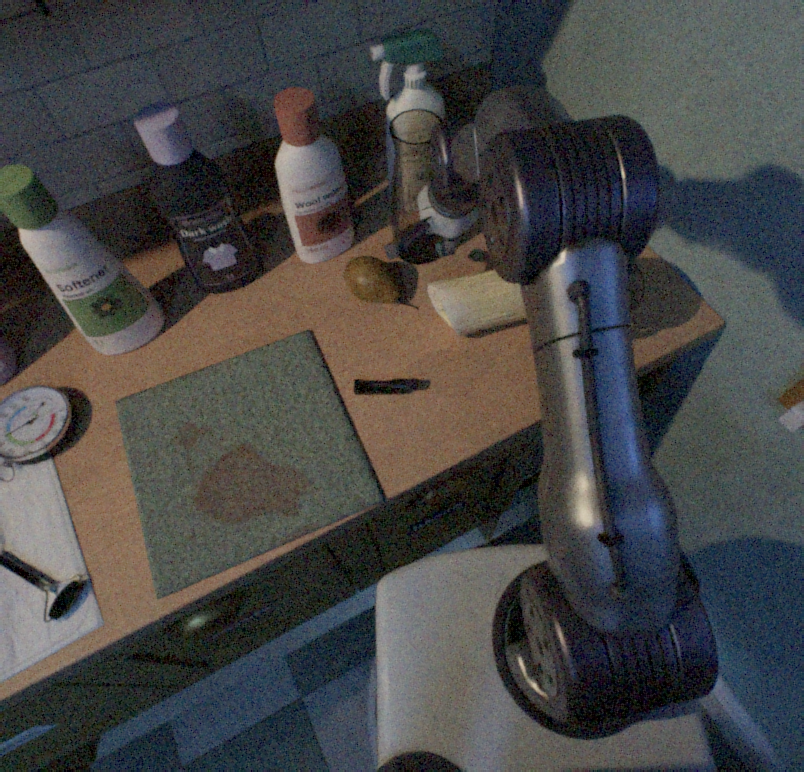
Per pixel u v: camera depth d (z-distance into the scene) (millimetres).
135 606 602
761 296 697
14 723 684
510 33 913
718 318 764
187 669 859
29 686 570
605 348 317
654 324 763
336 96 900
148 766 1285
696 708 457
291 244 855
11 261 847
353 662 1378
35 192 564
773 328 701
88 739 913
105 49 698
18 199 554
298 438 690
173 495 658
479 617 494
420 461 675
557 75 856
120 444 698
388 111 744
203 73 776
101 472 680
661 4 648
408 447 684
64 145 762
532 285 331
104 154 797
